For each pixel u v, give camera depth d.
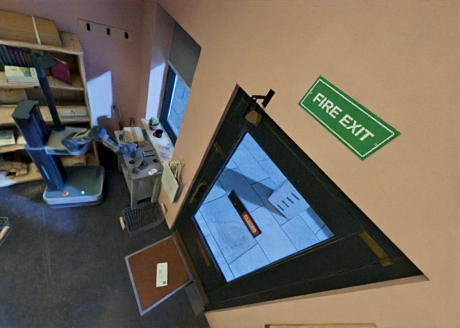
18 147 1.734
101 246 1.932
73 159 2.284
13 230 1.750
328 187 0.684
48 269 1.667
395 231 0.528
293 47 0.660
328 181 0.680
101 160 2.587
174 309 1.822
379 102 0.503
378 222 0.556
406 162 0.483
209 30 1.004
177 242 2.247
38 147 1.462
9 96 1.597
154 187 2.210
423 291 0.504
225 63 0.954
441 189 0.443
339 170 0.616
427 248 0.482
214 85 1.060
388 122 0.496
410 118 0.462
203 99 1.176
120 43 1.788
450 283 0.461
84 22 1.527
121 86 2.110
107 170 2.522
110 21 1.624
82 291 1.658
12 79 1.342
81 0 1.437
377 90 0.502
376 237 0.593
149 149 2.109
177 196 1.767
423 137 0.450
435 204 0.456
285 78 0.707
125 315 1.662
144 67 1.936
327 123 0.614
